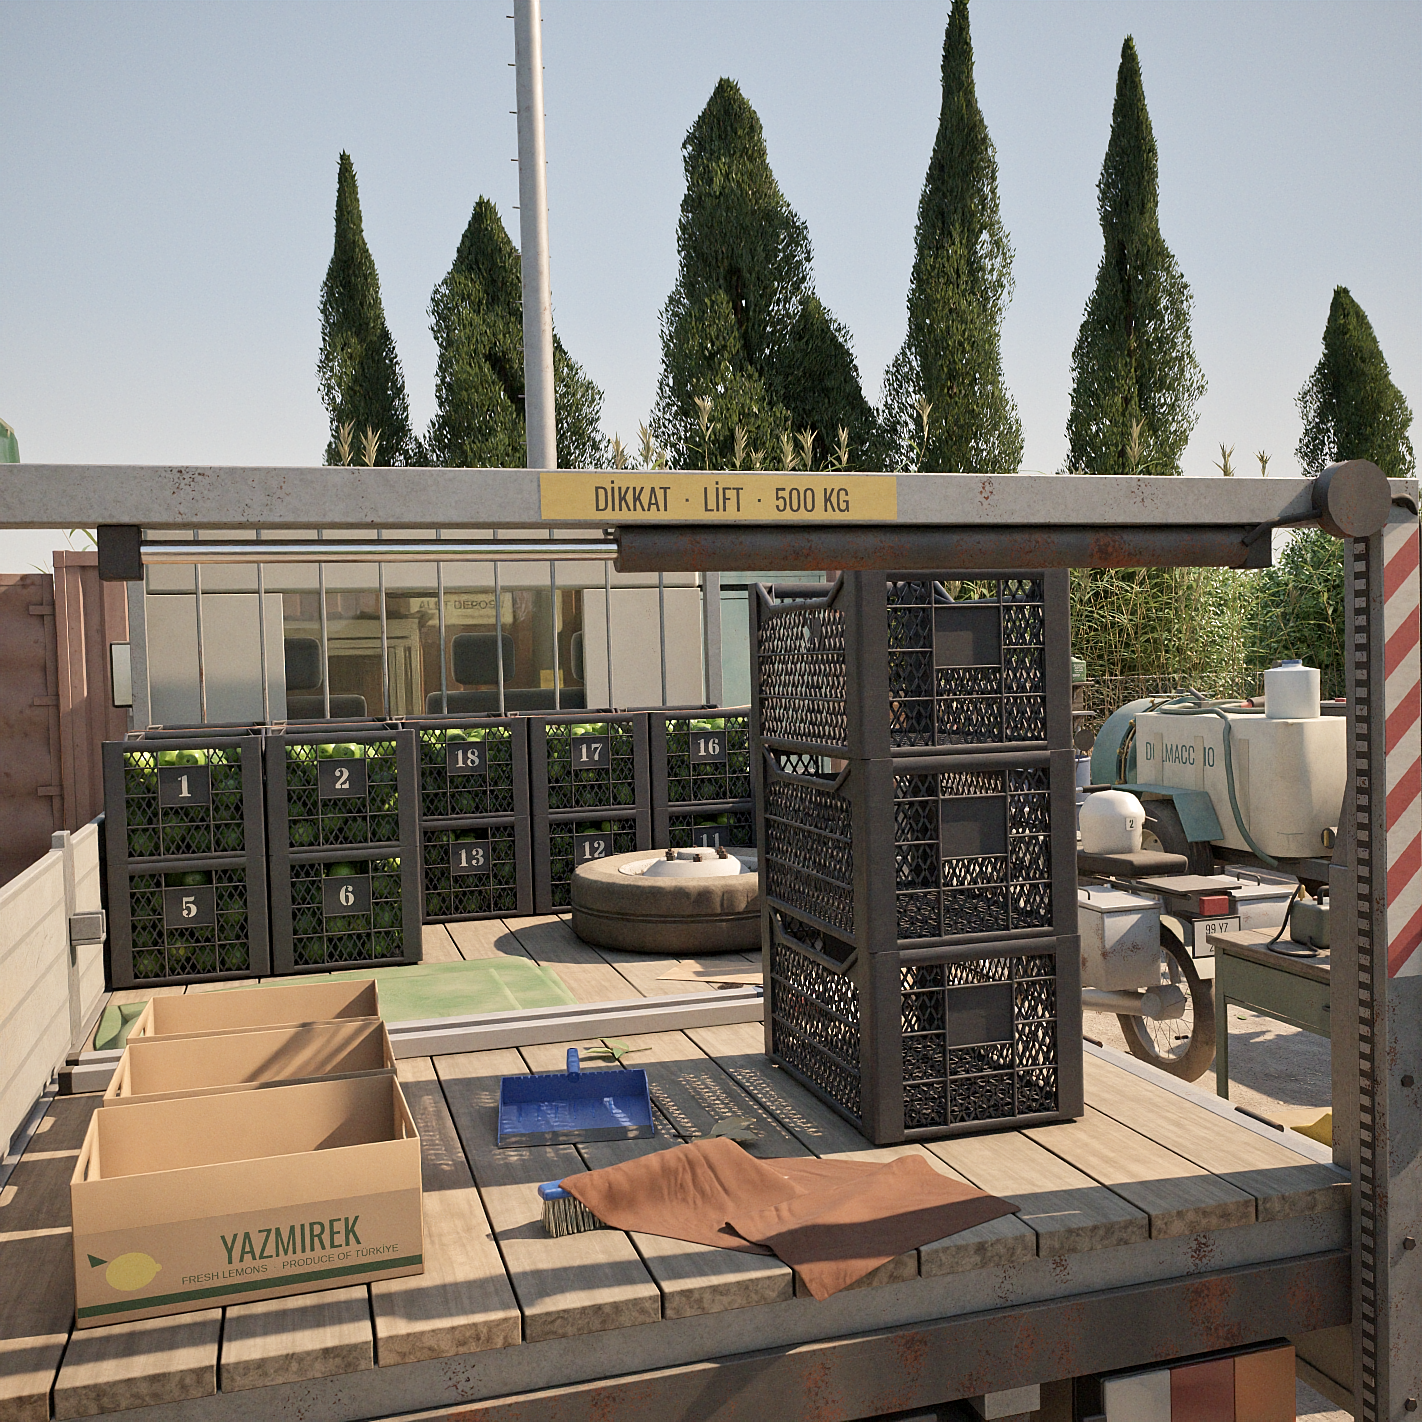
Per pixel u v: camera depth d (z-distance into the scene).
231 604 4.586
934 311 17.292
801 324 17.483
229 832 3.438
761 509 1.616
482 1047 2.755
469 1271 1.754
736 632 9.677
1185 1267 1.907
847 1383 1.754
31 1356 1.569
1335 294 19.997
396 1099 1.975
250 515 1.459
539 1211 1.943
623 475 1.569
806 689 2.353
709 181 17.425
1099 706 18.688
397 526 1.530
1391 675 1.866
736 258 17.263
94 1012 3.171
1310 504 1.829
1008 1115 2.214
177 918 3.408
